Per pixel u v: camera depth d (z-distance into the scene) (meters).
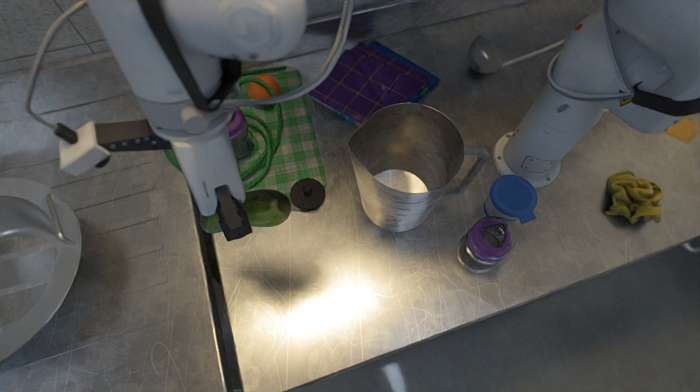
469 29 0.918
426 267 0.663
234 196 0.401
